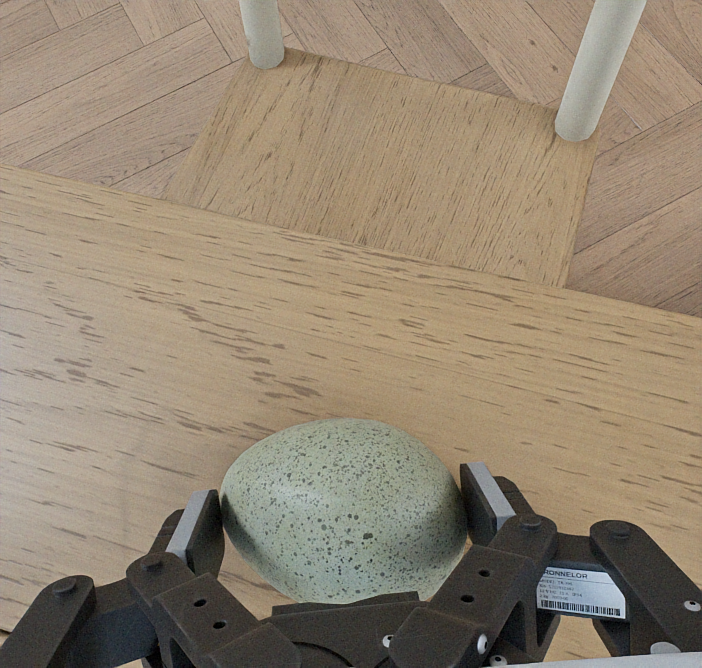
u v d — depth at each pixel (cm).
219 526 19.4
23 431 25.1
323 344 25.1
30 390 25.7
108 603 14.8
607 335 24.1
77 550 23.3
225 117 66.7
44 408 25.4
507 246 58.3
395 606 13.0
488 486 17.7
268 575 18.4
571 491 22.3
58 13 138.0
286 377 24.8
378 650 11.8
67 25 136.6
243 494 18.7
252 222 27.4
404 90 65.6
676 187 109.0
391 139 63.7
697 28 119.7
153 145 123.5
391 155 63.0
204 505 18.3
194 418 24.6
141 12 135.8
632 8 49.8
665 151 111.6
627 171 111.0
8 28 137.9
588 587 14.6
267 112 66.4
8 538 23.7
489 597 12.0
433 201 60.7
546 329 24.4
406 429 23.6
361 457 17.8
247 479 18.8
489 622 11.3
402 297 25.5
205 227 27.6
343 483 17.3
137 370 25.6
